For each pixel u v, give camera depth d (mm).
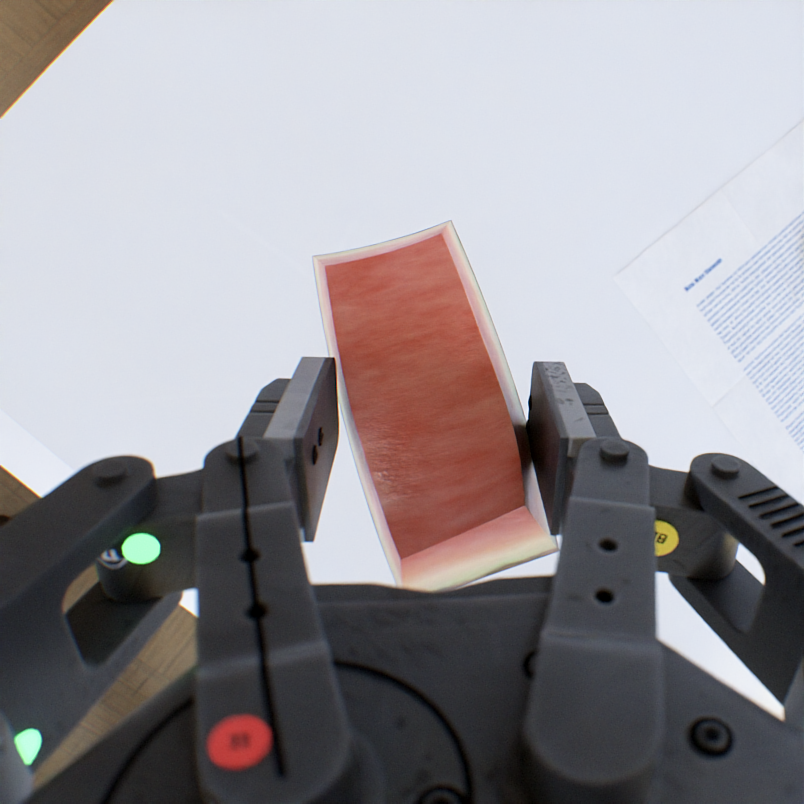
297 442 100
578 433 114
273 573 64
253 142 354
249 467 88
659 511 103
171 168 341
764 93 446
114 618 78
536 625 71
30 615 60
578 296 417
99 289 333
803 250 461
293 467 99
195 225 348
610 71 413
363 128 372
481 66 389
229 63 346
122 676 1003
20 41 895
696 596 106
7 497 933
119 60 327
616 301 424
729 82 437
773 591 89
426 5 377
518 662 65
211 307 354
